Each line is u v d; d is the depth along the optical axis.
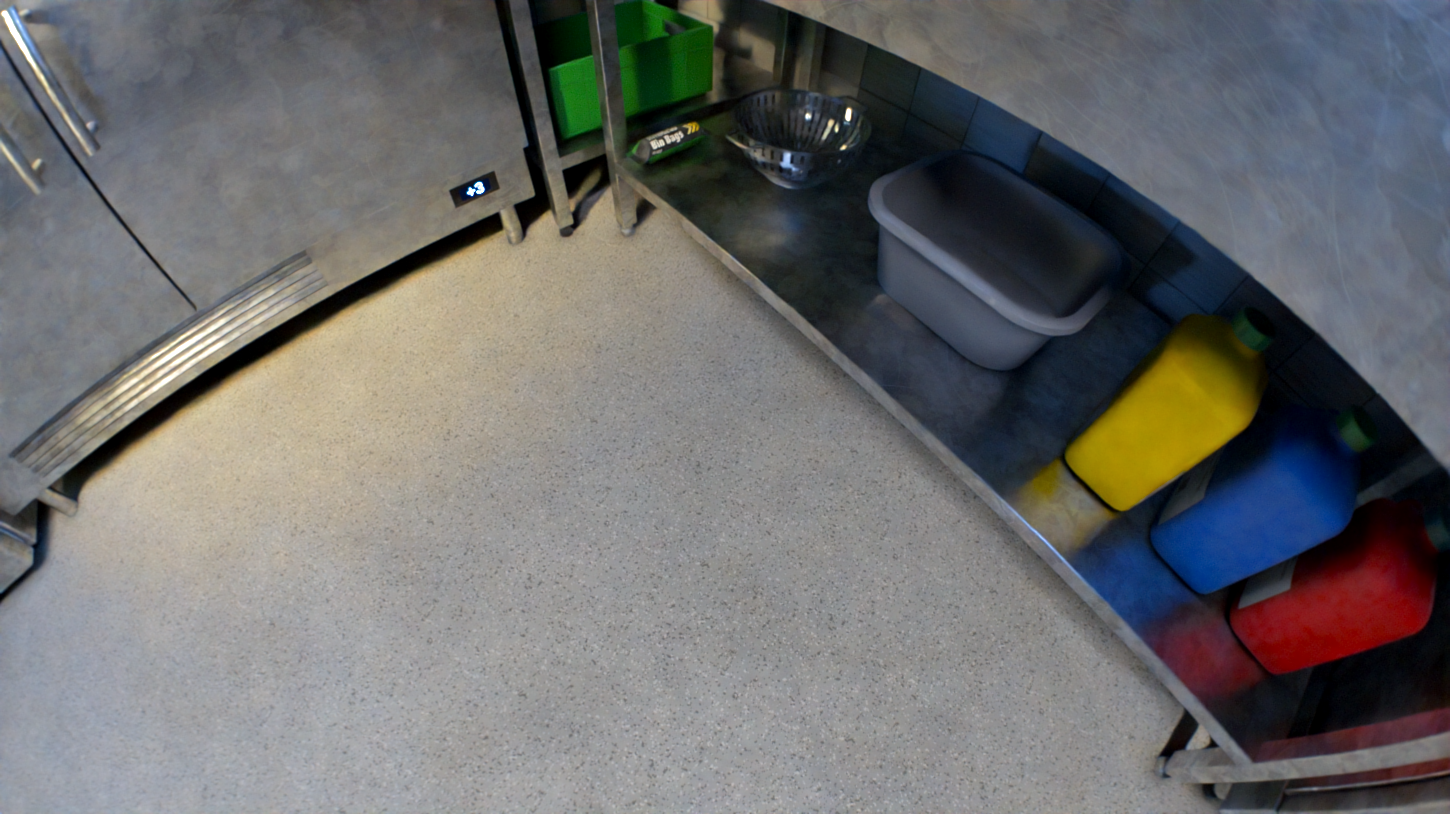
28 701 0.512
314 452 0.849
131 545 0.715
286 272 0.805
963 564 0.783
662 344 1.003
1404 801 0.244
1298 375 0.669
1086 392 0.724
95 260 0.512
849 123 0.963
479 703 0.652
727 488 0.845
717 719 0.658
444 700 0.649
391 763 0.595
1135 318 0.820
